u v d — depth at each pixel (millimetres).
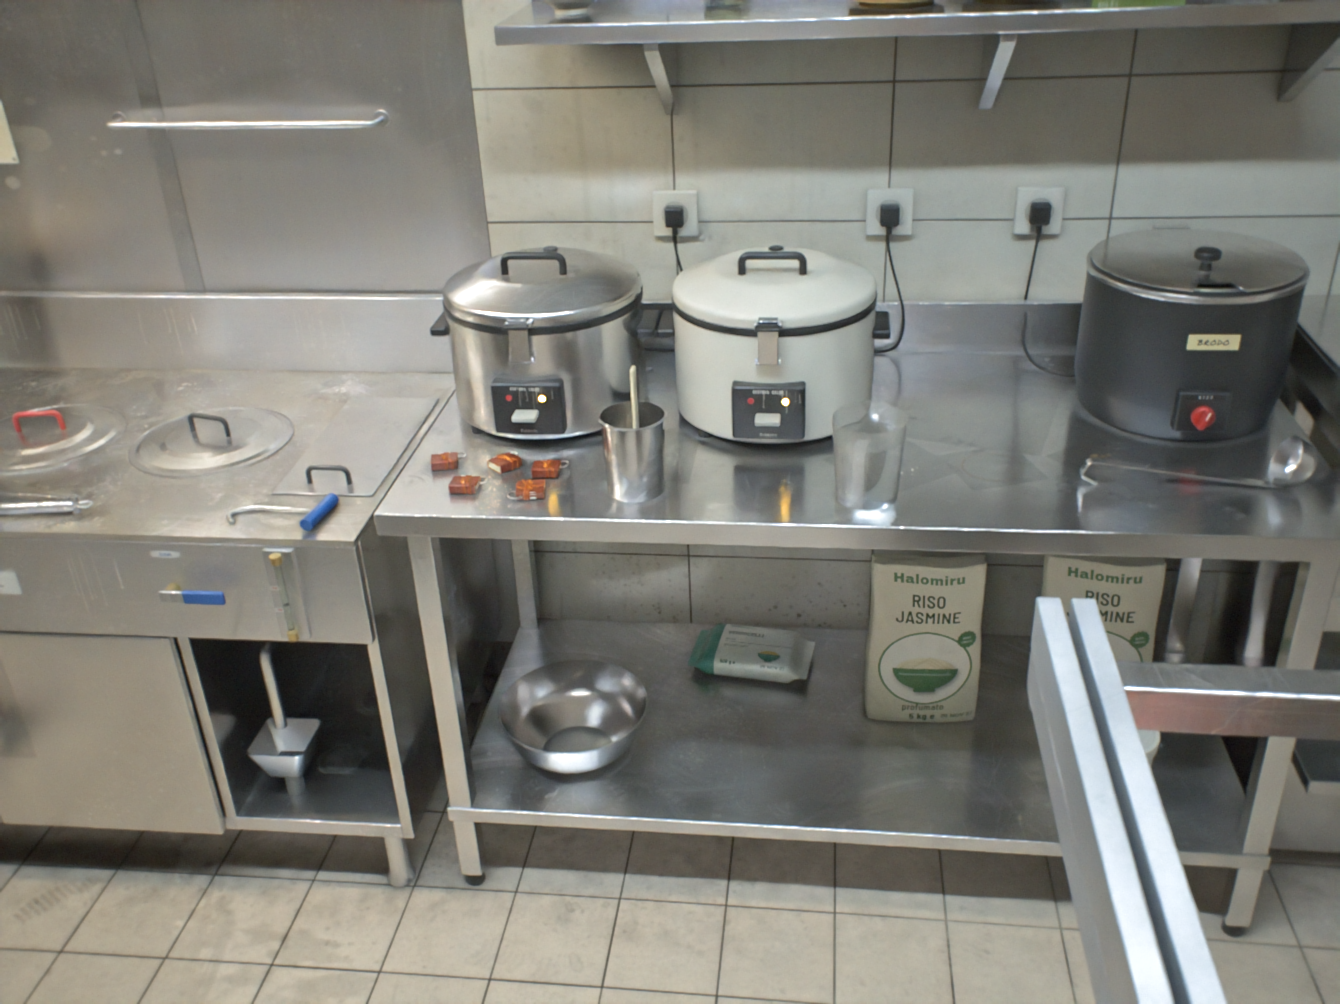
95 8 2322
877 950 2214
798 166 2303
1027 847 2162
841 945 2226
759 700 2525
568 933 2275
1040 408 2170
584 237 2418
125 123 2369
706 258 2408
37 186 2506
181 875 2444
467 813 2285
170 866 2467
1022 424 2117
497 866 2427
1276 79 2139
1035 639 612
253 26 2302
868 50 2192
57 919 2361
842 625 2780
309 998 2175
